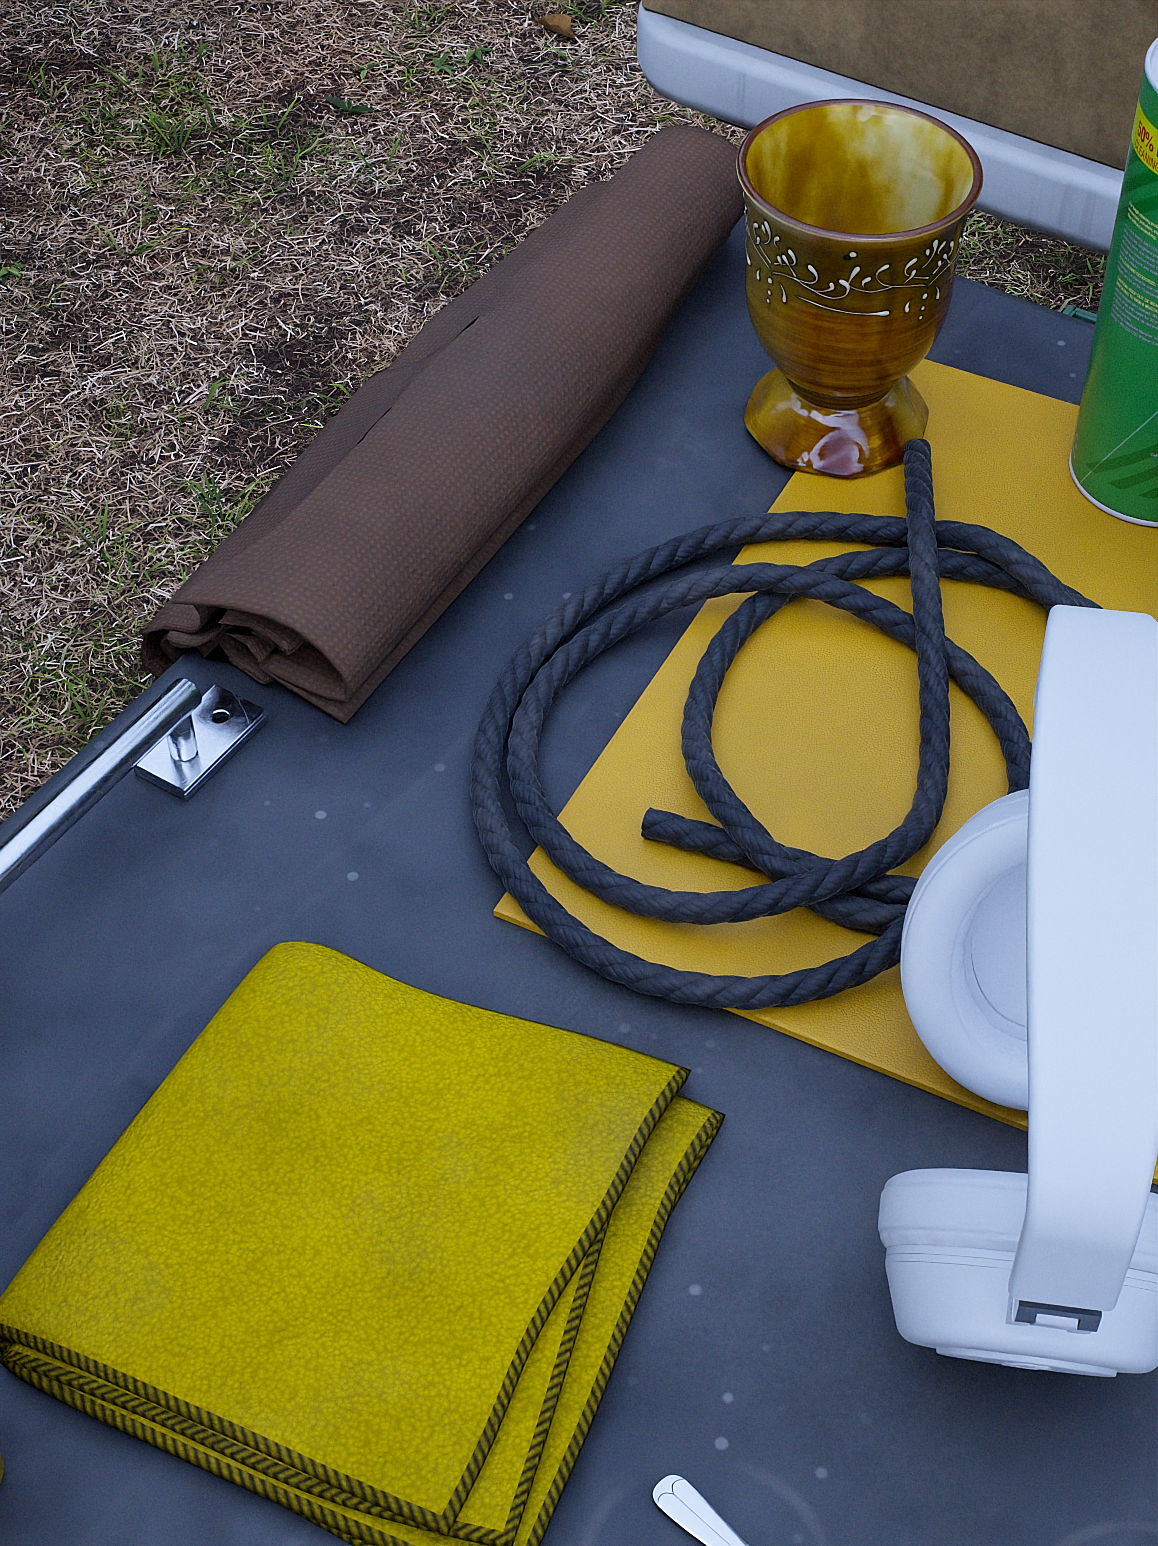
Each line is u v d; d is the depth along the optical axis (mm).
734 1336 697
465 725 861
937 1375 689
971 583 903
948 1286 625
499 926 799
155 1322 685
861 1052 760
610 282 955
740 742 850
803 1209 726
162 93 2480
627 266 963
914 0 1091
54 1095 756
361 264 2278
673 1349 695
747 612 878
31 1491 667
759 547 917
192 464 2089
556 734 858
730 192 1010
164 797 839
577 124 2432
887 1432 677
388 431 901
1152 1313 623
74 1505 664
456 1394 670
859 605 877
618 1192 712
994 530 923
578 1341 689
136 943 796
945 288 893
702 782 813
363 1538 651
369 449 896
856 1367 690
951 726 854
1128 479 911
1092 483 926
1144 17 1032
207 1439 665
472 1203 712
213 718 863
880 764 842
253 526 924
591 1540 656
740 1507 662
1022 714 858
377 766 848
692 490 945
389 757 851
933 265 874
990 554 888
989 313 1018
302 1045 748
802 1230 721
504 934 797
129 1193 716
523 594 906
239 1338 682
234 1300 691
